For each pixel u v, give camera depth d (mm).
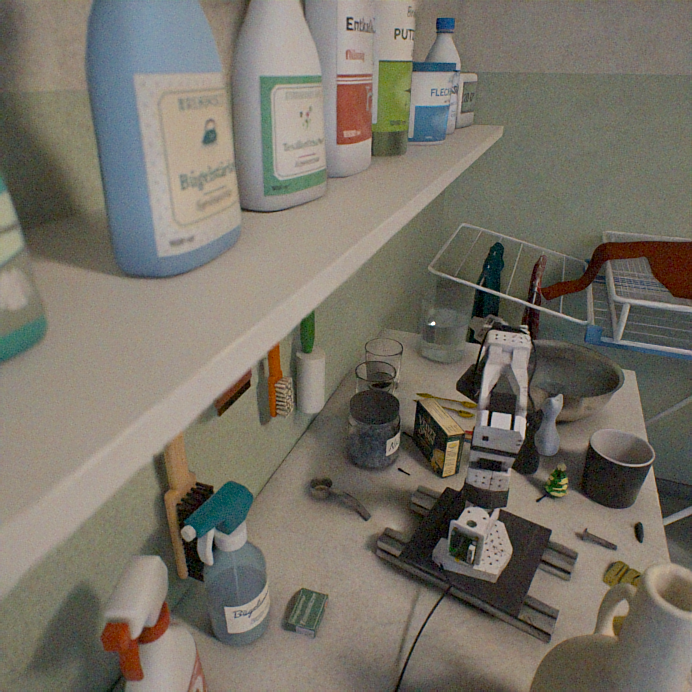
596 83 1595
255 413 803
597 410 980
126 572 427
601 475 819
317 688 591
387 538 740
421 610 677
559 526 802
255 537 778
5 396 198
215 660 618
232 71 407
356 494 858
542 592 701
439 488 872
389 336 1355
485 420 581
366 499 848
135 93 261
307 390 885
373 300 1287
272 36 393
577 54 1581
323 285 323
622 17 1507
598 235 1773
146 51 258
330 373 1088
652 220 1698
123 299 280
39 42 381
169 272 303
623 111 1601
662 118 1574
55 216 418
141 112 265
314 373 871
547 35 1587
